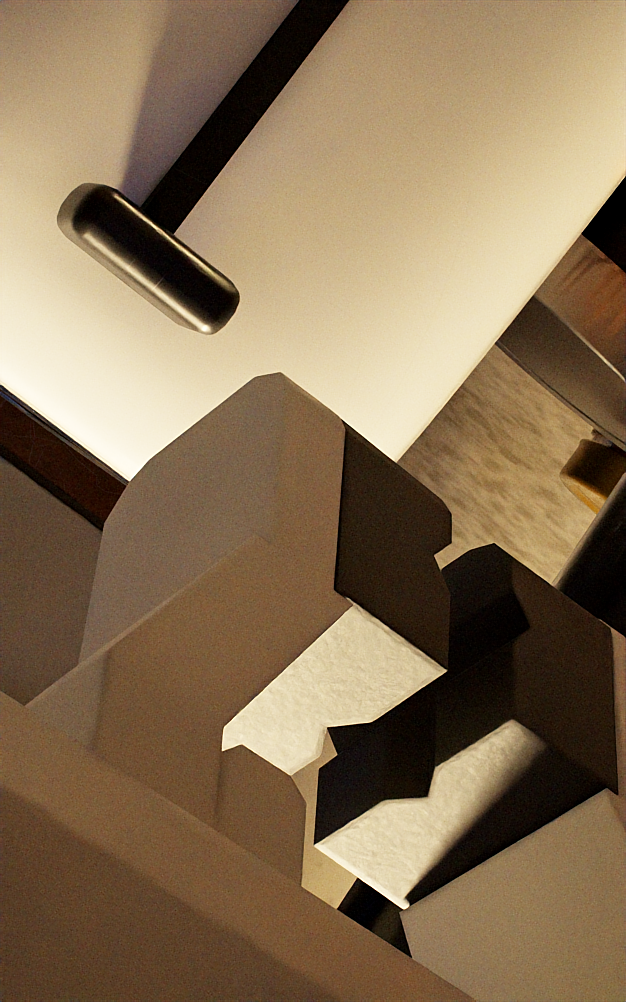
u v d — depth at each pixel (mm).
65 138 460
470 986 160
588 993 154
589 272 649
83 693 125
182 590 136
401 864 162
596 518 343
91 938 102
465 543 847
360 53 470
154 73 461
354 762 163
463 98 477
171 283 440
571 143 489
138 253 438
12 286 465
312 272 475
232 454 154
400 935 331
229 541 148
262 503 147
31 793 104
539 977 157
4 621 803
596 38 484
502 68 478
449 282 486
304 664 150
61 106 458
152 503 159
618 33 485
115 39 459
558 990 156
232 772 127
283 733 154
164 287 440
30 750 106
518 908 158
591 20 482
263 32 465
